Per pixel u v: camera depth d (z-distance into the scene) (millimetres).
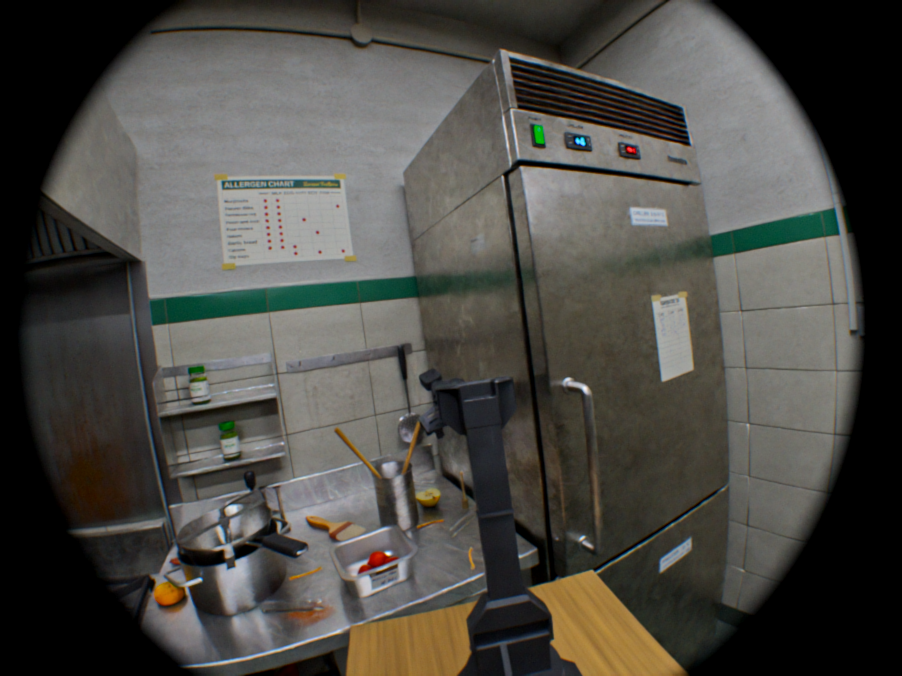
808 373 1006
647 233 900
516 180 763
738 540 1241
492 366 941
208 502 1059
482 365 987
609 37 1455
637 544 869
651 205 913
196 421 1080
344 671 647
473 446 422
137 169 1020
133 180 982
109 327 984
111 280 989
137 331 1017
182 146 1085
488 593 416
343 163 1301
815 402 988
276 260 1199
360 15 1316
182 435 1061
